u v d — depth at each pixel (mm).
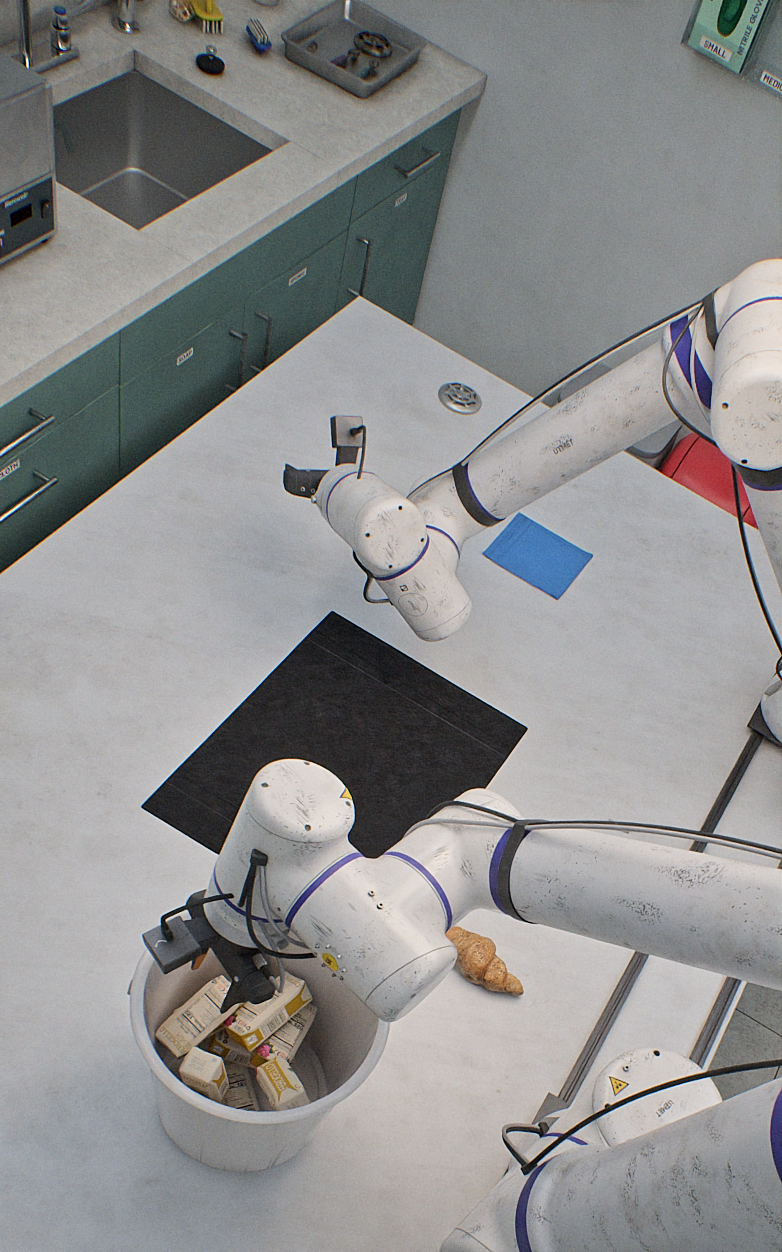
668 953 1020
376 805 1790
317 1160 1488
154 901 1609
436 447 2258
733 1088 2594
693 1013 1758
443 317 3242
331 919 1096
